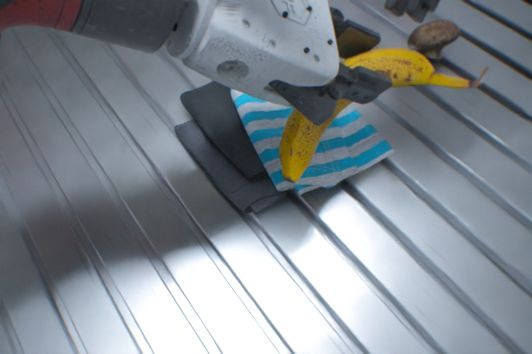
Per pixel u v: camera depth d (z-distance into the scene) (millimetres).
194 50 273
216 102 448
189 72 505
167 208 418
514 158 405
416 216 382
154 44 262
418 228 377
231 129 429
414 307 345
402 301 348
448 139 417
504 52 461
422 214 383
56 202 438
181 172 437
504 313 334
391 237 376
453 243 366
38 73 555
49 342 368
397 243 372
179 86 496
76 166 457
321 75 287
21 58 556
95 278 391
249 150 414
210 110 440
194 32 263
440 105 448
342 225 387
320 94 318
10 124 500
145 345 368
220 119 435
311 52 282
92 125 483
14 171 465
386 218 386
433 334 333
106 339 363
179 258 391
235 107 445
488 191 392
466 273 353
